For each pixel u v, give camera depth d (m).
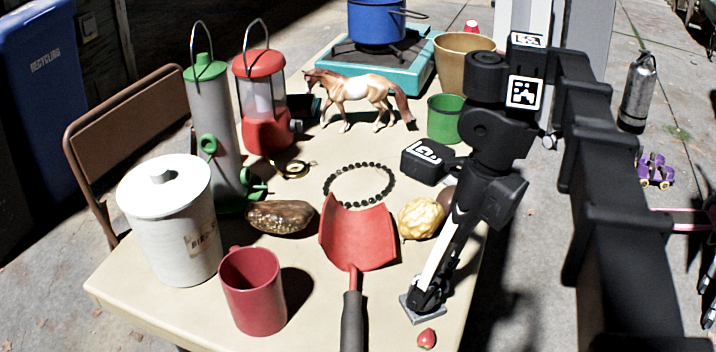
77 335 1.416
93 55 2.567
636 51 3.584
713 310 1.332
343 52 1.233
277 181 0.914
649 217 0.214
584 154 0.277
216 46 3.633
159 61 3.466
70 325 1.449
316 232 0.797
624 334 0.158
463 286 0.694
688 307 1.447
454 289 0.690
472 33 1.110
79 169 0.986
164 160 0.694
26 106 1.655
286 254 0.756
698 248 1.688
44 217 1.945
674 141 2.384
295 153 0.990
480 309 1.544
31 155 1.792
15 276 1.619
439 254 0.539
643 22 4.386
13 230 1.707
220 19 4.260
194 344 0.627
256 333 0.617
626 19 4.402
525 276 1.652
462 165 0.509
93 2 2.447
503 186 0.475
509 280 1.641
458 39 1.125
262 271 0.656
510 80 0.410
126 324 1.479
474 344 1.430
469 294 0.683
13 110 1.643
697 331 1.352
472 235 0.782
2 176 1.597
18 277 1.616
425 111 1.124
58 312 1.491
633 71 2.269
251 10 4.436
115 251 0.756
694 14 4.754
